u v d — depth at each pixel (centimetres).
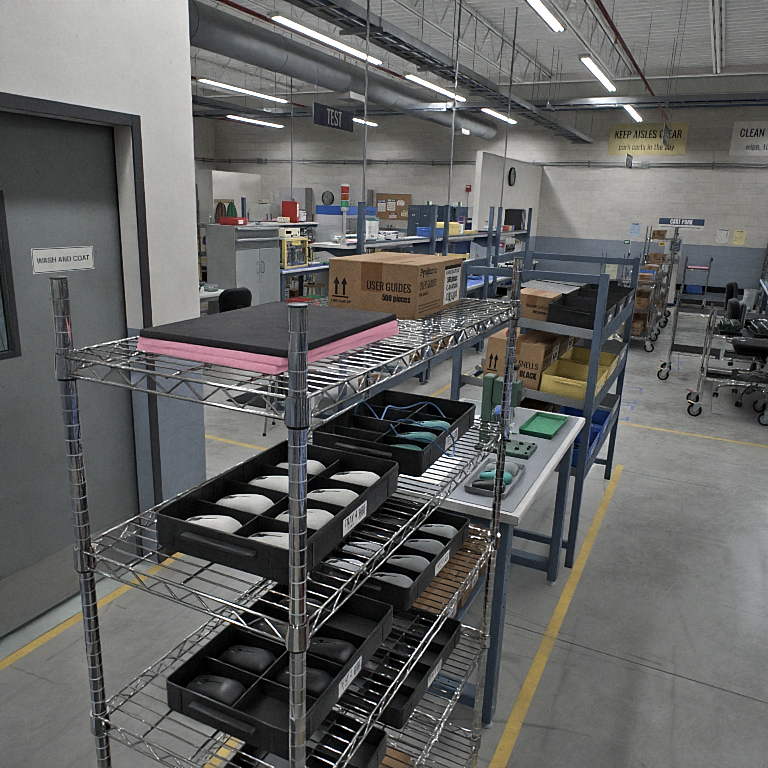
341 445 152.4
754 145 1287.1
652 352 903.7
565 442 282.7
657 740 239.9
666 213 1382.6
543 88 1223.4
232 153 1819.9
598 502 433.6
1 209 251.8
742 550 378.3
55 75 251.1
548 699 258.0
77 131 275.9
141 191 294.8
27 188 260.0
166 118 302.9
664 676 273.2
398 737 214.1
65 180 274.4
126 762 222.5
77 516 111.6
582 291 403.3
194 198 326.5
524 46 1177.2
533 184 1426.2
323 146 1694.2
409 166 1605.4
